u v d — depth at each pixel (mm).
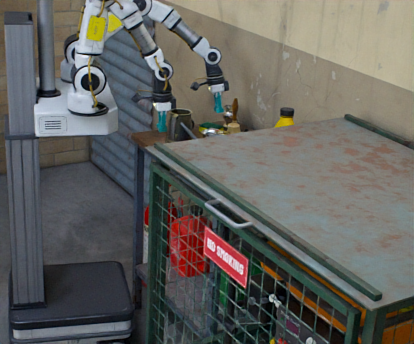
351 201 1904
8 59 2416
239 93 3186
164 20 2706
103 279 2972
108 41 4212
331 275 1553
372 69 2489
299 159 2155
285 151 2209
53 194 4281
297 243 1650
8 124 2595
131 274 3512
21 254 2674
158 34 3717
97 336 2766
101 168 4589
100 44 2349
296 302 2159
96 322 2745
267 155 2171
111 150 4403
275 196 1906
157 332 2400
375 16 2439
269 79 2988
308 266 1646
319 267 1581
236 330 2292
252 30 3034
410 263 1619
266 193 1920
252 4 3006
